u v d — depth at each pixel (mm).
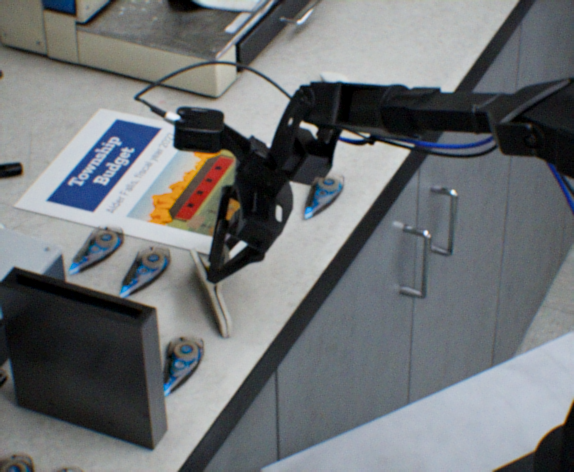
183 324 1541
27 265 1515
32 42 1952
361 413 1905
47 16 1915
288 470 1490
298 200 1708
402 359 2016
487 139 1365
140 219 1680
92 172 1753
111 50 1900
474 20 2029
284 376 1606
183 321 1545
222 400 1452
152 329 1331
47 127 1833
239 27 1888
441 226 2026
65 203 1705
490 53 1994
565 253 2907
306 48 1973
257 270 1609
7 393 1461
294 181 1446
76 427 1423
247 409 1496
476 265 2262
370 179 1738
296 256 1627
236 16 1911
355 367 1831
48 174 1751
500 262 2405
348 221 1676
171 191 1721
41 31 1934
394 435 1526
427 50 1966
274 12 1947
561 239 2833
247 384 1479
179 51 1852
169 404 1448
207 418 1433
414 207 1888
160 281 1596
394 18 2034
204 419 1432
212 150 1443
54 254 1529
